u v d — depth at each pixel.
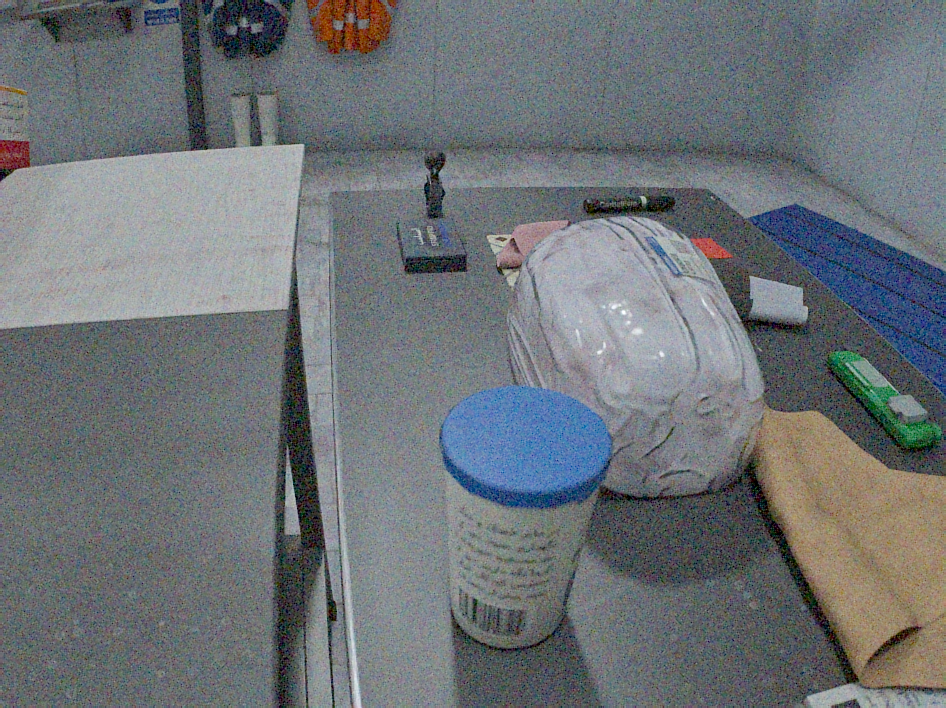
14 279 0.759
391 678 0.383
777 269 0.879
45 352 0.634
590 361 0.475
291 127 3.861
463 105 3.988
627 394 0.461
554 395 0.388
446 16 3.694
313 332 2.320
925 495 0.503
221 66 3.592
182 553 0.447
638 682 0.387
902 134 3.447
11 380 0.592
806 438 0.563
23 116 1.129
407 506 0.501
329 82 3.769
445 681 0.384
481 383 0.633
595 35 3.895
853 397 0.643
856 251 2.821
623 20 3.872
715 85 4.183
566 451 0.350
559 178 3.750
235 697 0.362
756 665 0.396
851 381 0.644
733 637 0.414
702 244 0.926
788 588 0.447
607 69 4.019
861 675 0.377
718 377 0.466
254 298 0.742
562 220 0.965
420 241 0.839
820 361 0.696
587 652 0.405
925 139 3.276
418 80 3.861
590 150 4.242
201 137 3.707
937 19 3.015
